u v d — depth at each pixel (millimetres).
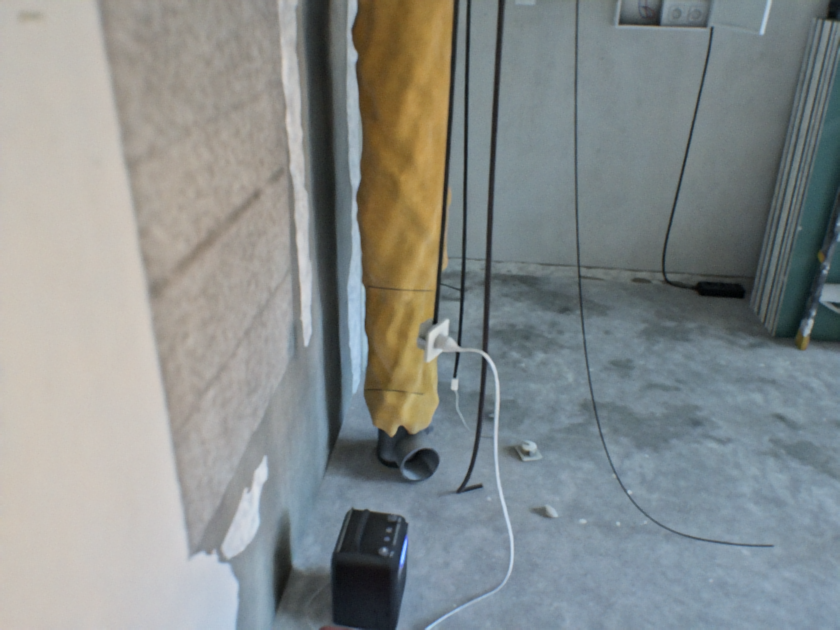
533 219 3284
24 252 631
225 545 1229
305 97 1534
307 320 1683
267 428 1434
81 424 744
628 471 2109
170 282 929
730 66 2896
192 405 1032
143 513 904
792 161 2861
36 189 641
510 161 3174
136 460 873
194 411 1041
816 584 1745
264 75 1245
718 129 3011
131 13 783
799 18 2791
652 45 2893
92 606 797
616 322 2985
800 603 1691
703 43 2869
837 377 2632
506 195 3247
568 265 3369
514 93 3039
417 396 1960
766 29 2821
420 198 1657
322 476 2026
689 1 2740
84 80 703
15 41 600
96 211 741
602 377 2584
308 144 1588
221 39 1039
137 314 847
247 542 1355
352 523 1584
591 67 2957
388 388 1920
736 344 2840
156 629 972
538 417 2346
